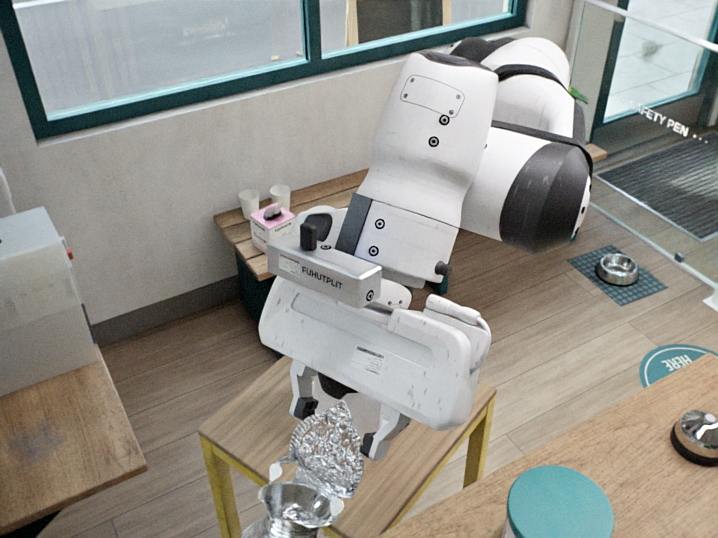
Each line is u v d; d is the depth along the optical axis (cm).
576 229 61.5
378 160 55.8
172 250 267.2
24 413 156.5
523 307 290.3
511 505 85.9
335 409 58.8
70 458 147.1
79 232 243.6
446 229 55.1
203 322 283.0
